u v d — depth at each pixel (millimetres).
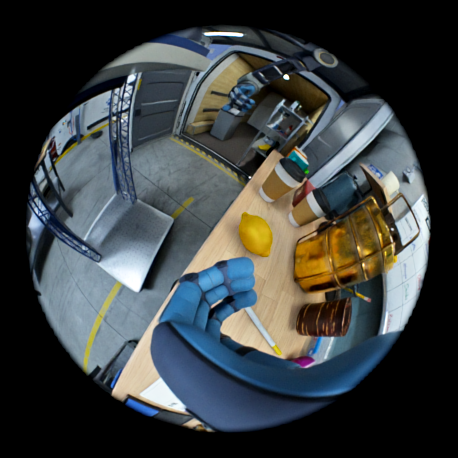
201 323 54
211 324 66
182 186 1284
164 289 814
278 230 264
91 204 723
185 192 1268
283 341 154
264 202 285
